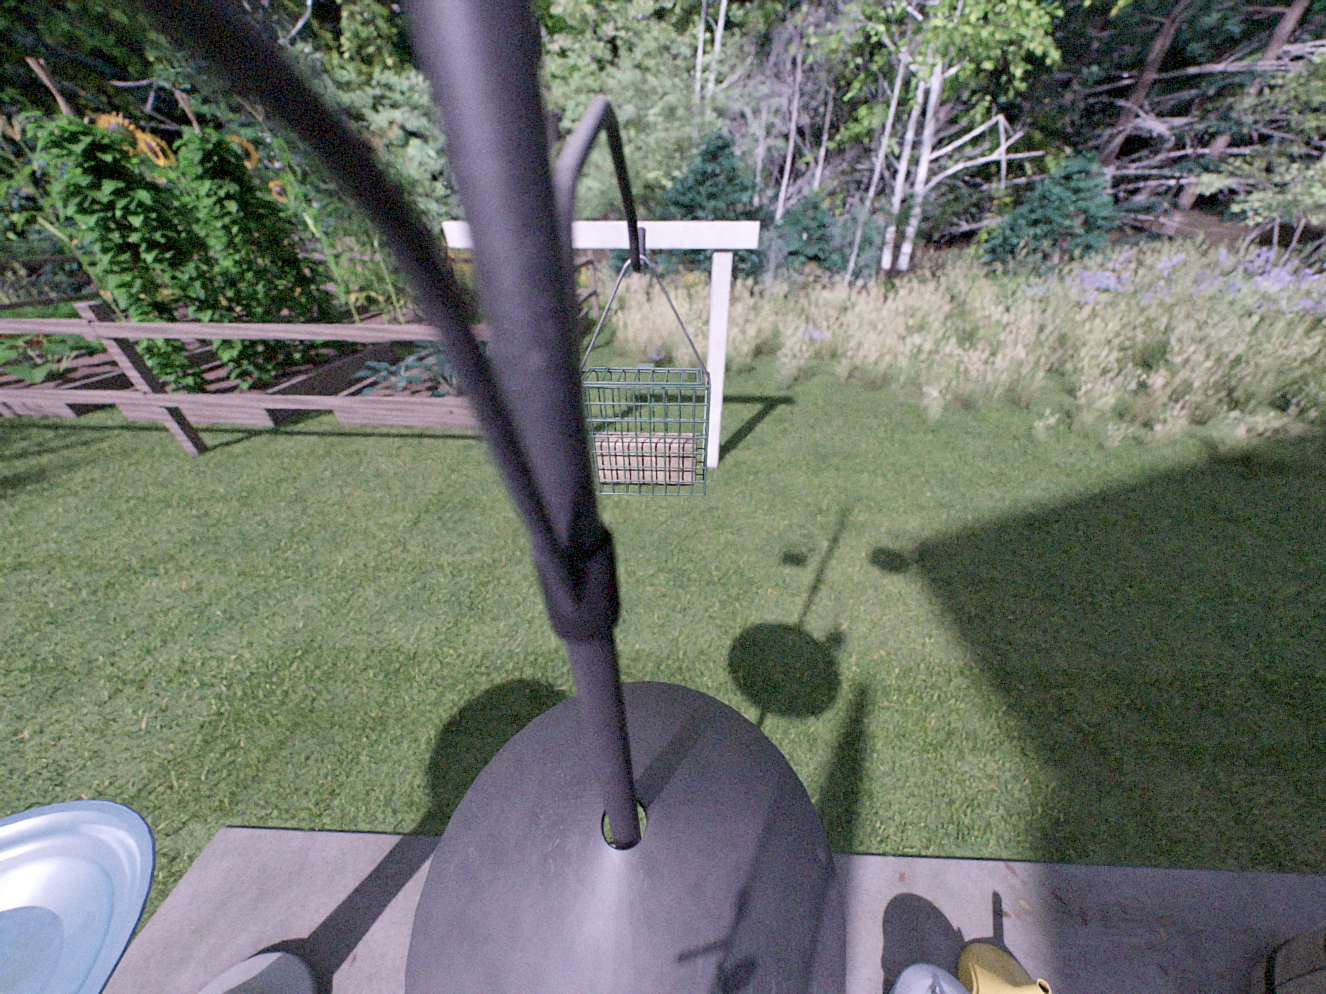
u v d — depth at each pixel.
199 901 1.020
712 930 0.336
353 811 1.171
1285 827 1.150
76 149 2.527
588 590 0.167
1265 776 1.257
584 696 0.221
